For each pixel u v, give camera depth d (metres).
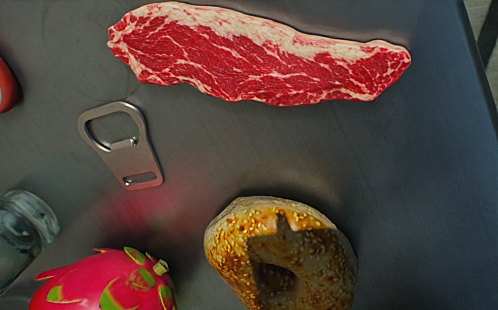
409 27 0.173
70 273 0.253
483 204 0.204
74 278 0.249
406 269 0.237
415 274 0.237
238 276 0.230
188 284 0.299
